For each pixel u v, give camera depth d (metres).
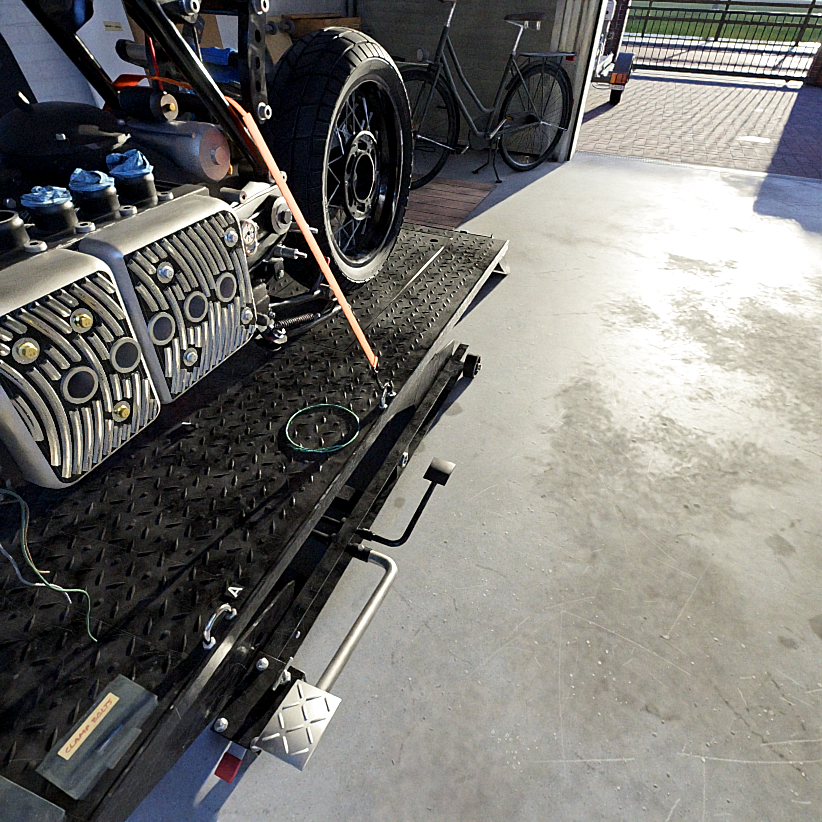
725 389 1.852
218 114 0.772
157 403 0.615
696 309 2.314
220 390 1.151
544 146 4.175
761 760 0.957
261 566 0.810
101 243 0.520
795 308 2.349
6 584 0.774
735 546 1.326
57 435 0.500
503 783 0.918
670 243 2.914
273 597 1.180
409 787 0.909
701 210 3.372
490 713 1.005
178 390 0.648
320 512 0.915
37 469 0.502
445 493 1.436
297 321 0.982
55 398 0.485
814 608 1.198
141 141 0.797
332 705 0.839
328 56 1.084
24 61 2.194
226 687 0.901
